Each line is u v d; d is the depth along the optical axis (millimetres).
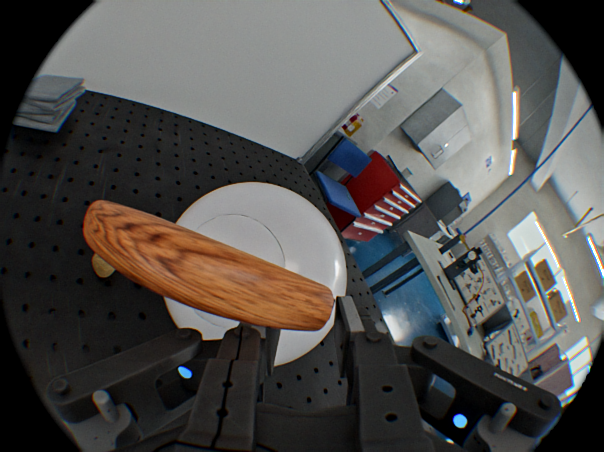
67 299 212
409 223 3969
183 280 72
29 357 116
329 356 511
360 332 79
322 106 869
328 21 560
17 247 163
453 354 60
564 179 3066
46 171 249
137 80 487
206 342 76
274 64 651
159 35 407
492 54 1481
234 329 78
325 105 870
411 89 2032
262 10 471
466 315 1263
